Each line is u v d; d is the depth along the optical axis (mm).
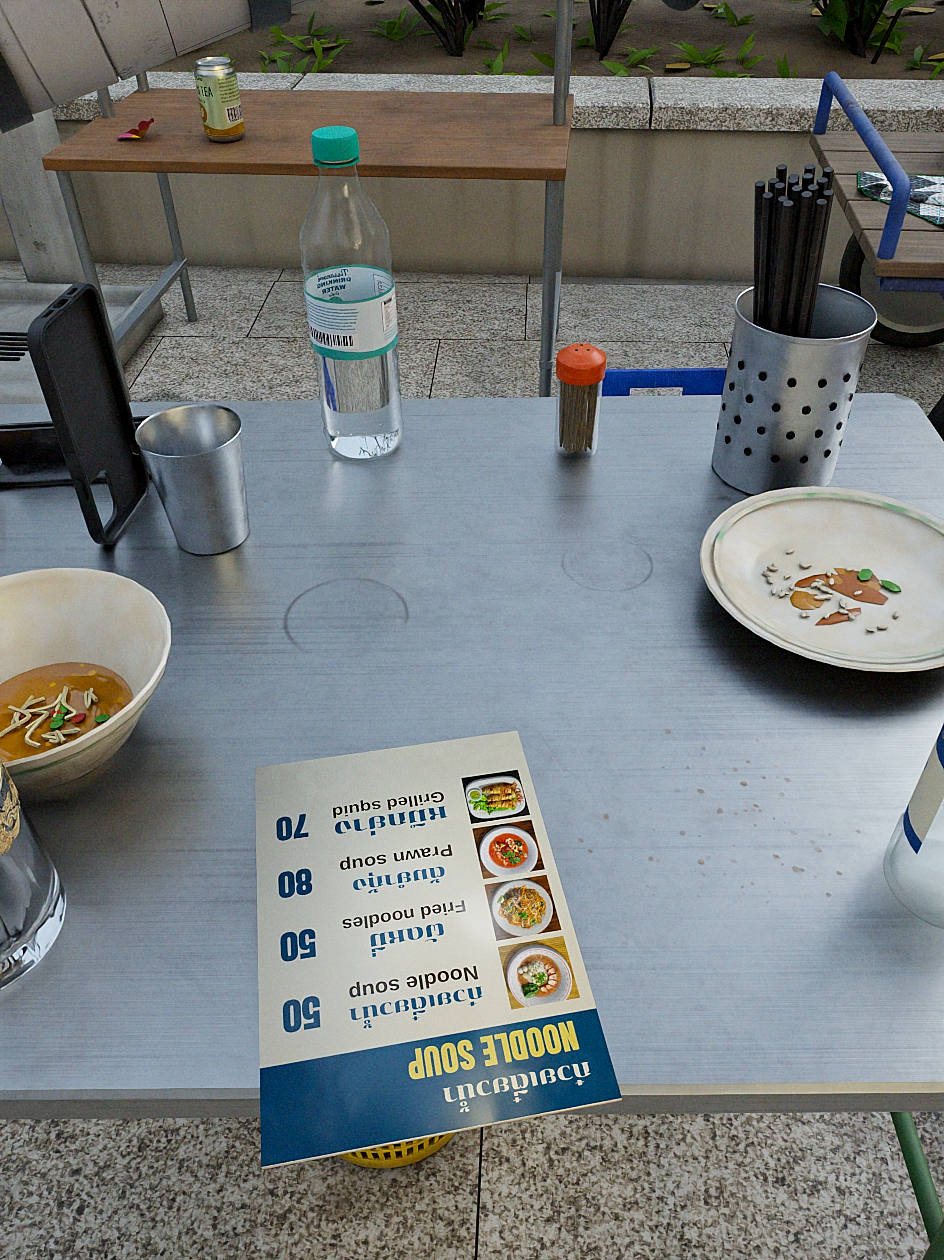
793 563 669
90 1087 421
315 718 579
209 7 421
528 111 1757
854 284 1973
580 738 564
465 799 529
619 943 468
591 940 469
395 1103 411
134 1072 425
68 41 406
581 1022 436
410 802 528
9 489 763
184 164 1573
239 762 554
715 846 508
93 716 557
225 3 422
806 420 695
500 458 788
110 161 1582
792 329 665
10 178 2067
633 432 815
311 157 1573
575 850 507
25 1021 442
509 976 453
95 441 686
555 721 575
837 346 660
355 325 703
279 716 580
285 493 754
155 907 485
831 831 514
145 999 449
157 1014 444
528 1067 422
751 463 729
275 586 671
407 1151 888
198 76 1572
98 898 489
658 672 604
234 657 618
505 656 616
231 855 508
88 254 1704
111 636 581
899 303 1994
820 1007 443
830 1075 420
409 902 483
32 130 1999
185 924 478
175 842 514
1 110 418
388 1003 444
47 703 565
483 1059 424
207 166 1572
